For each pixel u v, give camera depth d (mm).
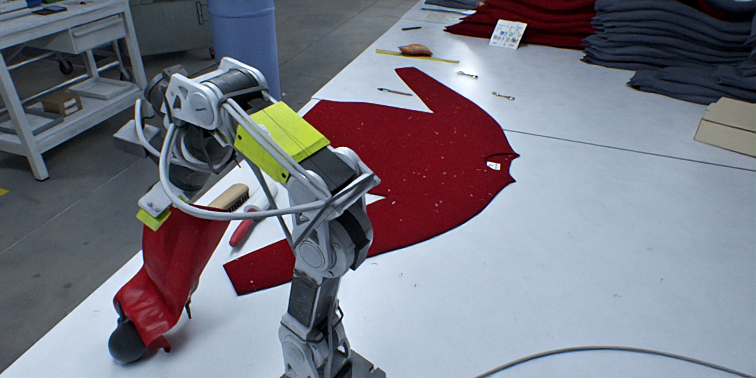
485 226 1129
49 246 2381
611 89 1888
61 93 3091
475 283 971
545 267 1017
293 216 525
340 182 512
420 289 952
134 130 623
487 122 1580
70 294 2123
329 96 1745
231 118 523
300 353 650
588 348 840
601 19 2038
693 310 928
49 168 2980
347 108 1640
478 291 953
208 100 514
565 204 1215
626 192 1270
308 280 578
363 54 2154
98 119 3146
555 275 997
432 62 2091
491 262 1025
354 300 923
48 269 2248
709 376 805
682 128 1609
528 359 819
